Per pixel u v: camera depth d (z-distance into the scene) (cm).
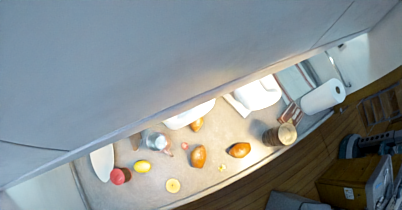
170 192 73.9
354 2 14.1
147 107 20.3
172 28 9.7
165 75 15.1
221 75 21.6
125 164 76.4
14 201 21.4
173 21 9.2
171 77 16.0
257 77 29.4
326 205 94.3
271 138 71.0
